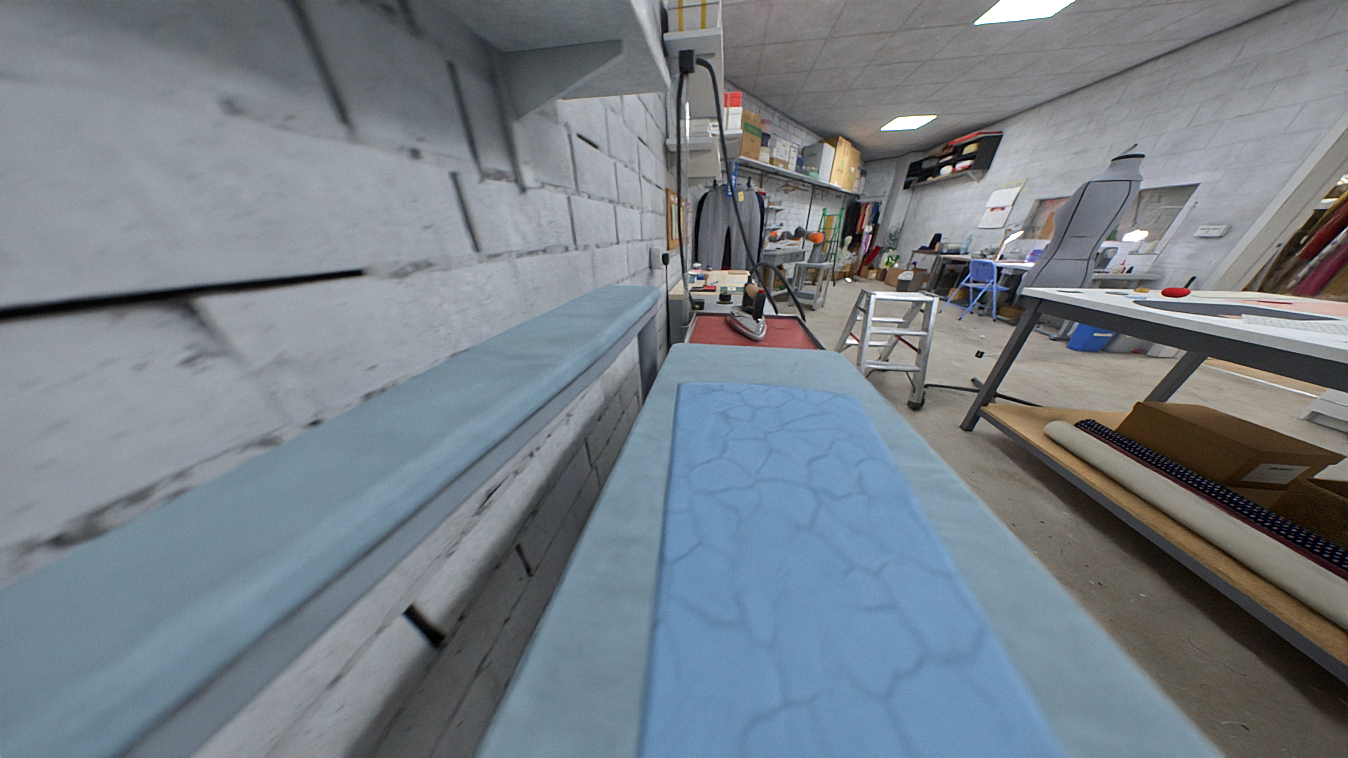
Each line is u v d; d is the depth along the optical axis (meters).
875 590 0.223
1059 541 1.166
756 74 3.209
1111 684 0.177
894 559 0.244
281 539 0.096
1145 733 0.160
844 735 0.159
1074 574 1.055
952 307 4.660
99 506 0.142
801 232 4.474
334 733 0.238
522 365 0.221
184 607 0.079
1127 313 1.090
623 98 0.761
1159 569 1.068
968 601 0.216
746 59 2.928
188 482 0.164
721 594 0.222
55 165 0.127
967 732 0.160
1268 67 2.325
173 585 0.084
